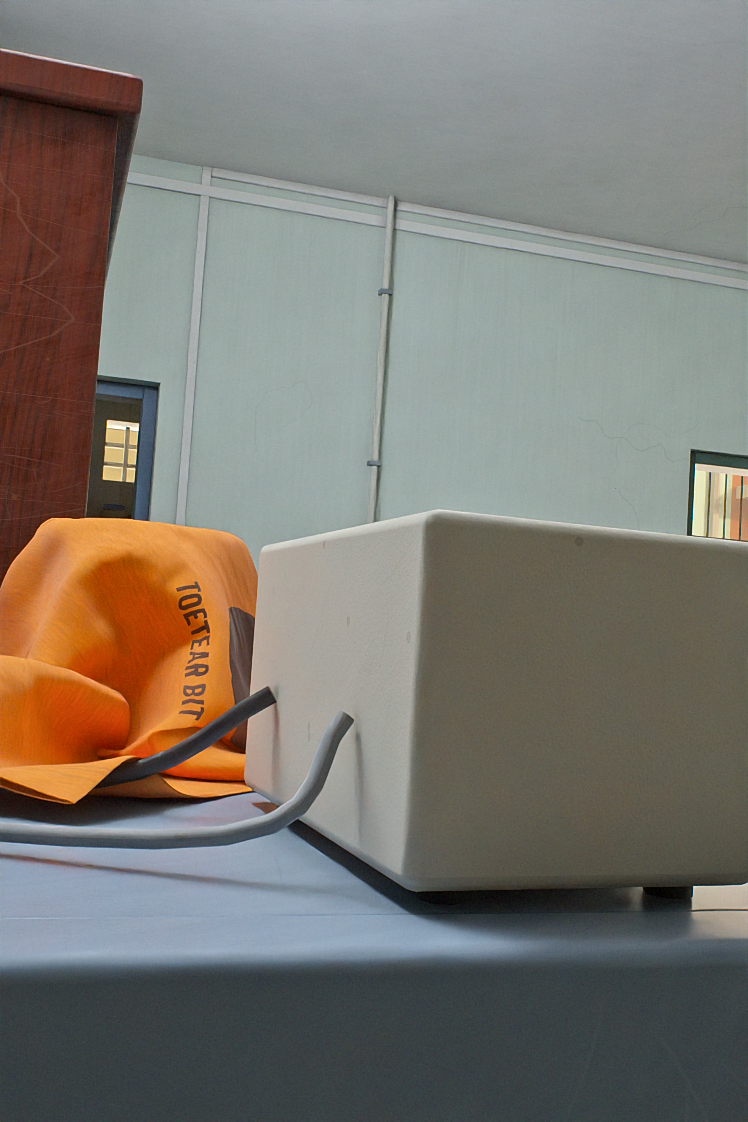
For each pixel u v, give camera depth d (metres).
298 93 2.637
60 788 0.418
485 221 3.323
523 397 3.350
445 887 0.313
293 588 0.440
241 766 0.529
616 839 0.331
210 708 0.545
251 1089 0.262
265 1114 0.262
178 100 2.712
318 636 0.404
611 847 0.330
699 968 0.297
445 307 3.289
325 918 0.300
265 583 0.483
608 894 0.353
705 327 3.543
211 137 2.907
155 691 0.579
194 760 0.530
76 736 0.546
